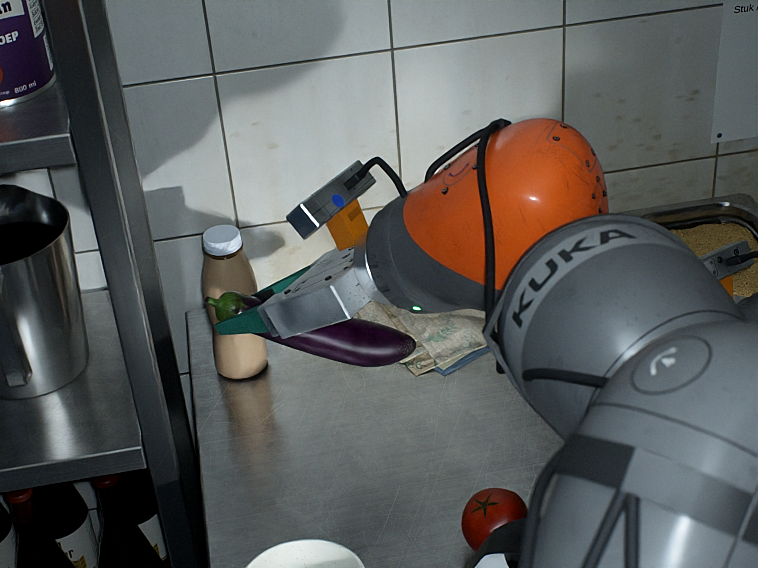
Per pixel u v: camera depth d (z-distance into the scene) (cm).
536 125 90.8
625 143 151.9
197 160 142.9
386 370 140.3
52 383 132.2
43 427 128.2
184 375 159.0
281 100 140.7
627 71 146.6
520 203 87.2
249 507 123.5
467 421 132.0
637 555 50.3
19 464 123.6
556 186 87.2
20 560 139.3
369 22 137.5
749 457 51.5
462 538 118.0
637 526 50.8
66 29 100.2
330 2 135.5
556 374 69.8
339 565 113.3
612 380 57.7
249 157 143.9
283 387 139.0
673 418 52.8
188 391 160.5
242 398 137.9
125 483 151.1
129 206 140.3
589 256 73.6
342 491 124.5
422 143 146.9
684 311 70.0
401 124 145.1
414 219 95.2
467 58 142.0
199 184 144.6
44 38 111.7
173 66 136.3
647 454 51.6
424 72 142.0
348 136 144.7
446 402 134.9
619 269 71.7
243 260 134.1
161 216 146.0
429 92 143.5
